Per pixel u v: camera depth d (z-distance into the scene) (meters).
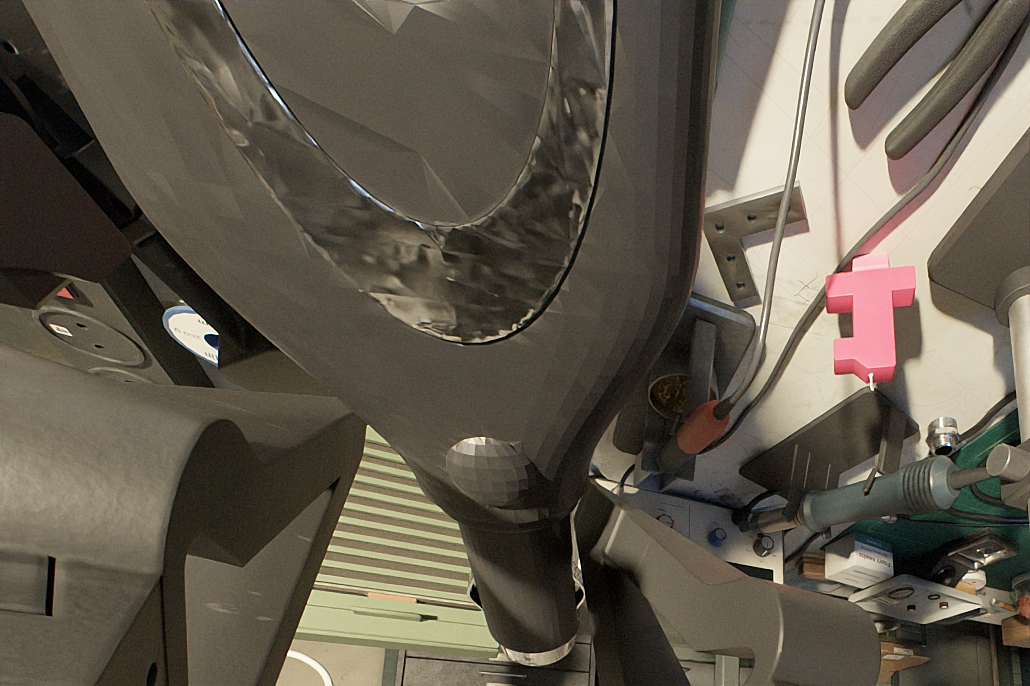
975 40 0.245
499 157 0.058
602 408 0.084
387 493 0.445
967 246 0.330
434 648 0.443
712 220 0.324
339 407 0.086
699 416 0.343
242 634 0.071
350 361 0.071
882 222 0.326
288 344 0.069
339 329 0.068
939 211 0.324
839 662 0.077
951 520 0.692
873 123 0.281
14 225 0.136
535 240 0.064
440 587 0.453
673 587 0.091
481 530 0.101
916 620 0.907
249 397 0.071
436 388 0.075
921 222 0.330
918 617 0.910
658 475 0.537
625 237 0.067
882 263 0.347
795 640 0.072
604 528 0.112
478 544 0.104
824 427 0.502
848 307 0.354
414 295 0.066
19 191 0.135
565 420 0.083
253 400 0.071
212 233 0.059
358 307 0.066
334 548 0.415
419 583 0.446
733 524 0.637
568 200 0.062
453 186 0.059
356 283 0.064
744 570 0.632
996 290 0.358
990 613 1.052
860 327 0.340
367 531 0.434
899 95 0.270
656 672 0.107
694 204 0.068
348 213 0.059
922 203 0.320
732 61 0.257
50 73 0.144
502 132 0.057
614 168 0.061
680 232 0.069
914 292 0.344
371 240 0.061
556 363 0.076
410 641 0.427
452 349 0.072
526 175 0.060
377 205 0.059
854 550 0.714
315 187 0.057
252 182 0.056
